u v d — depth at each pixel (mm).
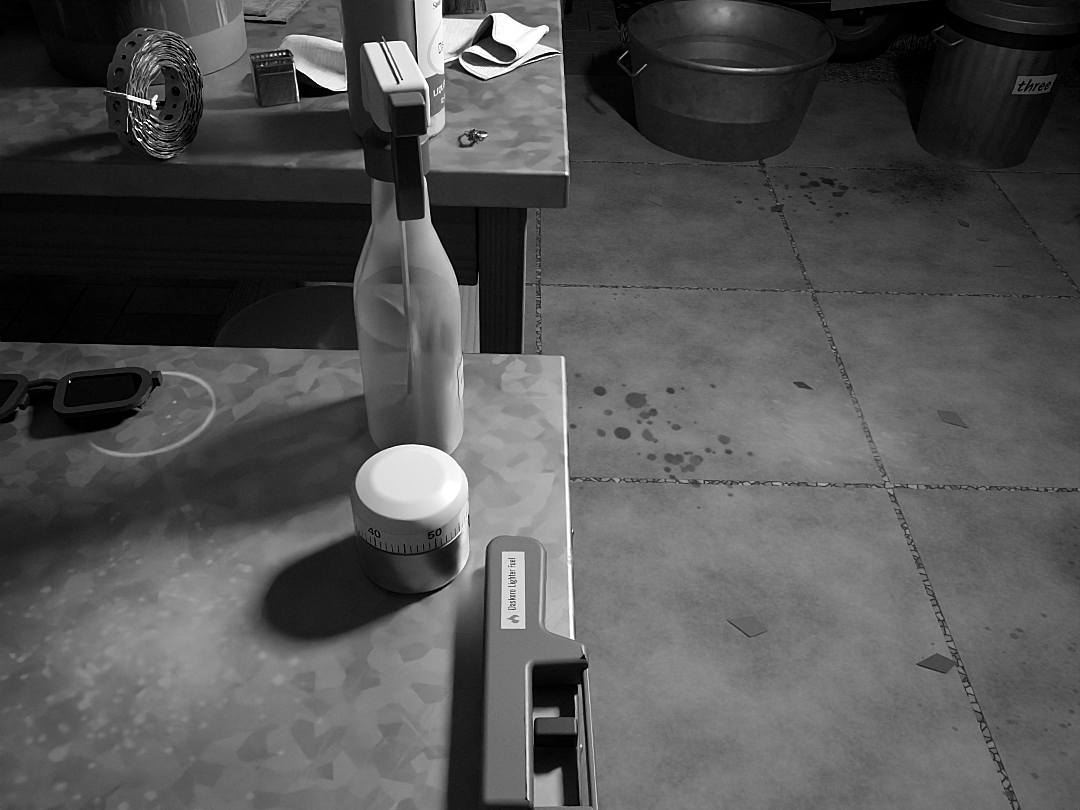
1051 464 1722
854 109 2903
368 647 491
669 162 2599
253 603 510
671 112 2553
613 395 1836
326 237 751
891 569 1525
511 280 776
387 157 484
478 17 924
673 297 2099
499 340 815
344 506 565
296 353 676
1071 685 1370
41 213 738
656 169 2565
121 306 2015
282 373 659
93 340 1922
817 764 1266
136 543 539
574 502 1617
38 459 588
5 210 737
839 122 2828
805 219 2380
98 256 763
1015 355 1970
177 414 623
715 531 1576
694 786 1237
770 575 1508
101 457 591
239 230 747
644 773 1249
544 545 546
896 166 2617
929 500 1644
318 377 656
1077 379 1914
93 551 534
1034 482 1685
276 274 774
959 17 2462
